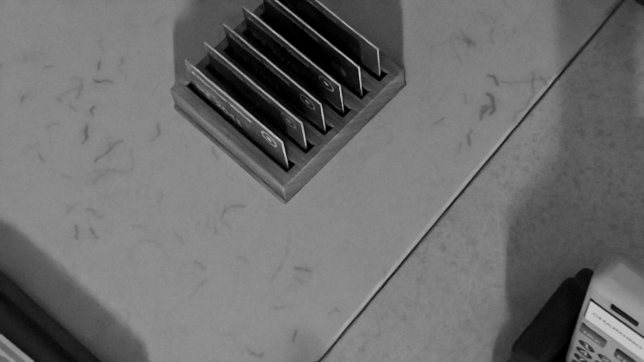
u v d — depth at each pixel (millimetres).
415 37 923
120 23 944
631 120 887
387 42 923
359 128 894
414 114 901
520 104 898
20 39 945
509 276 853
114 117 917
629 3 921
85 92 926
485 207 872
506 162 883
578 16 920
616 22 916
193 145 904
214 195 889
